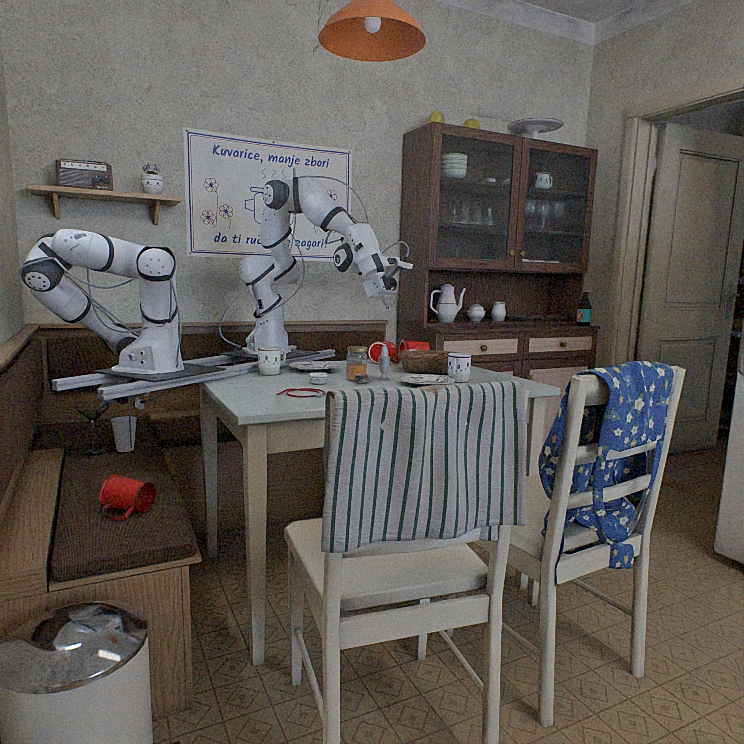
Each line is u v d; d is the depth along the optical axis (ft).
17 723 3.284
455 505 3.477
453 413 3.434
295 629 4.873
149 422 8.159
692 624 6.050
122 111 7.750
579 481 4.473
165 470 6.095
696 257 11.382
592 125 11.301
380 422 3.340
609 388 4.119
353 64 9.080
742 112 13.483
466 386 3.492
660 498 9.608
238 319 8.927
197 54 8.048
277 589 6.531
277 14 8.441
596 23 11.081
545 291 11.568
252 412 4.749
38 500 5.171
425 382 6.240
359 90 9.195
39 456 6.395
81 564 4.138
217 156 8.376
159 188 7.646
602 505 4.330
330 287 9.531
